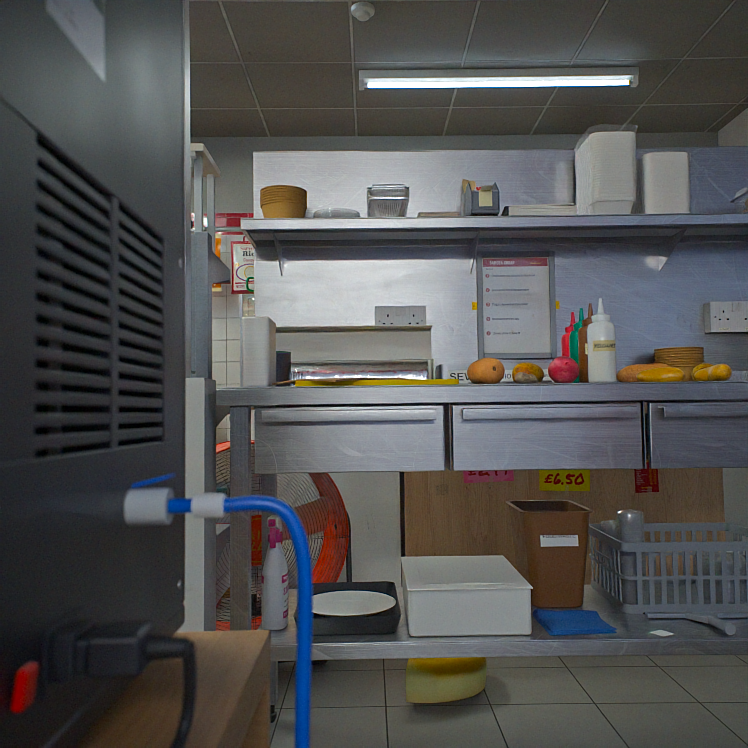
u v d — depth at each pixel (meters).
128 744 0.435
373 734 1.952
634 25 3.714
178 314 0.624
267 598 1.688
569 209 1.935
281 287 2.132
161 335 0.576
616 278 2.147
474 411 1.577
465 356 2.129
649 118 4.887
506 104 4.621
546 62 4.080
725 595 1.795
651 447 1.613
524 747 1.869
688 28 3.757
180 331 0.630
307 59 4.005
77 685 0.406
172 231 0.609
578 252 2.150
